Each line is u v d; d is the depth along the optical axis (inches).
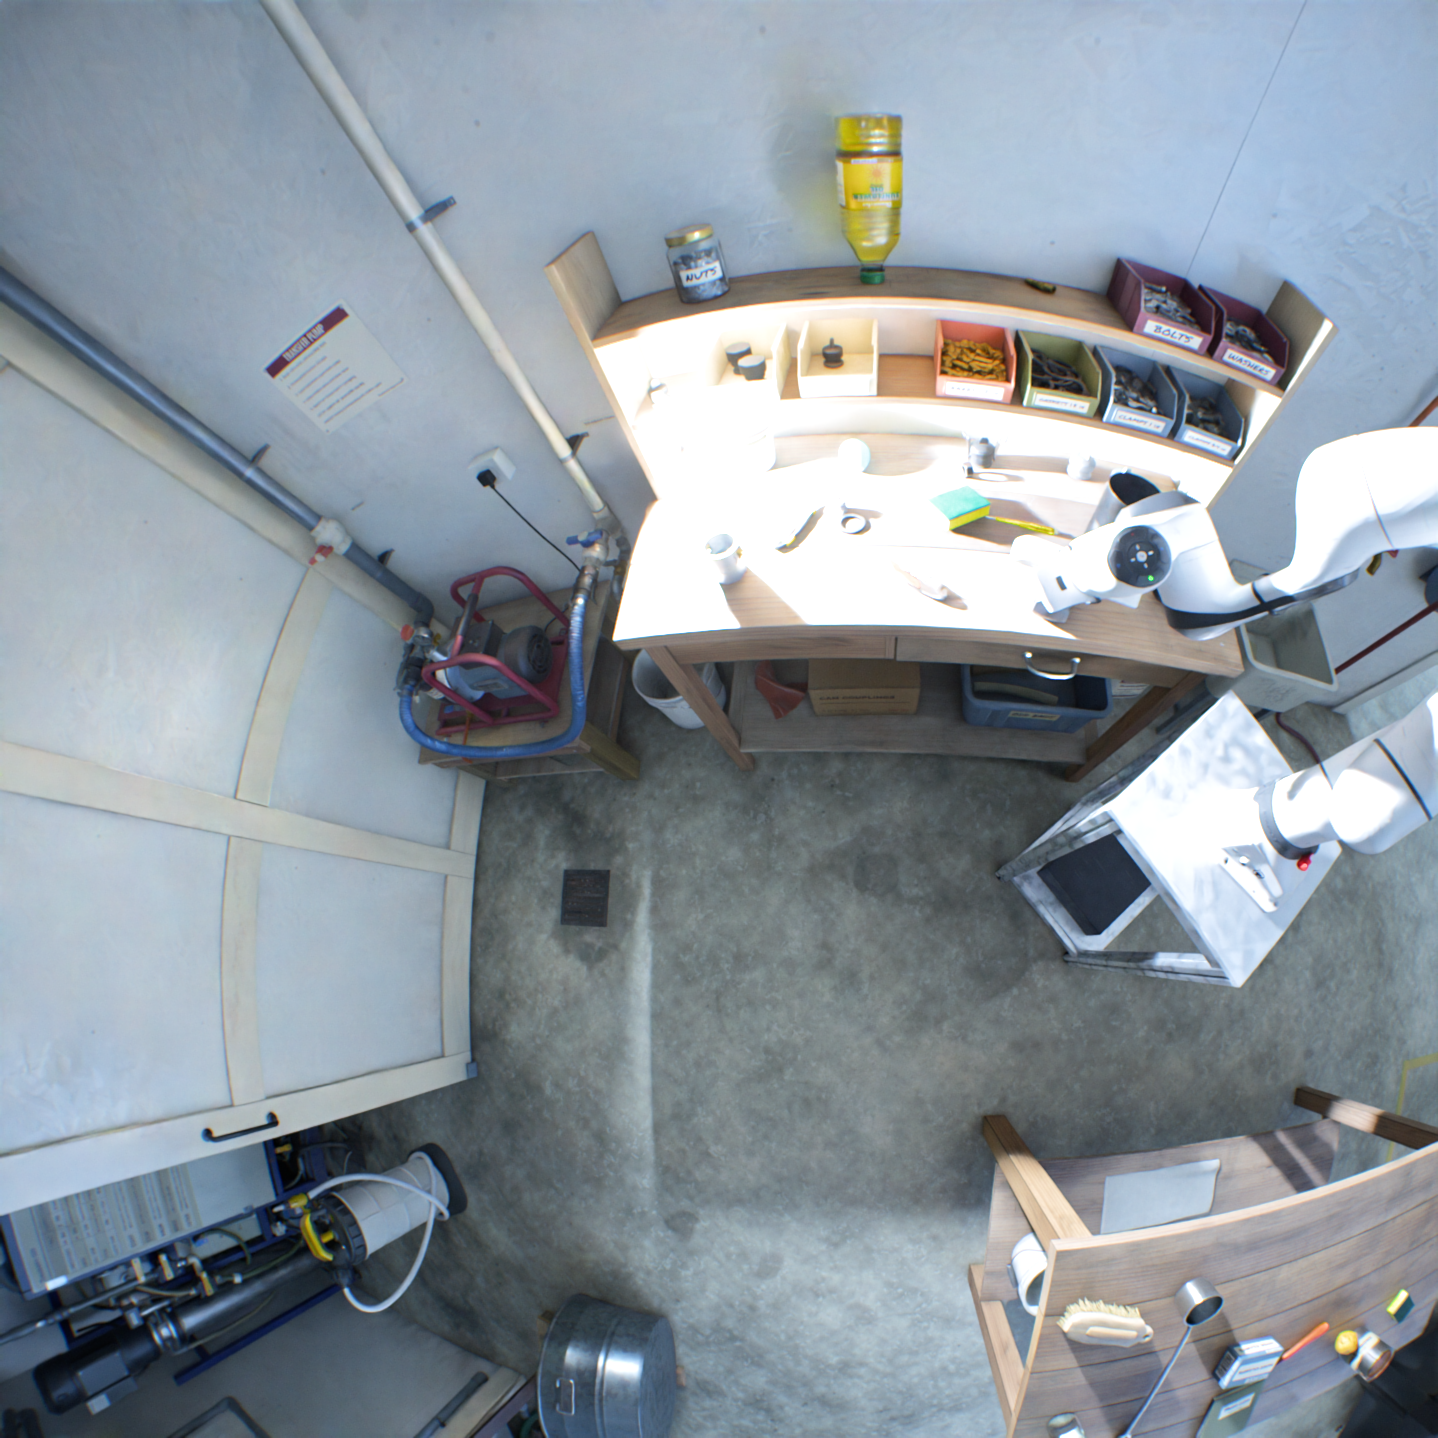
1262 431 18.31
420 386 17.37
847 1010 62.69
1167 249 10.37
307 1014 35.82
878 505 31.02
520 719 47.80
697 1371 59.58
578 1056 63.62
